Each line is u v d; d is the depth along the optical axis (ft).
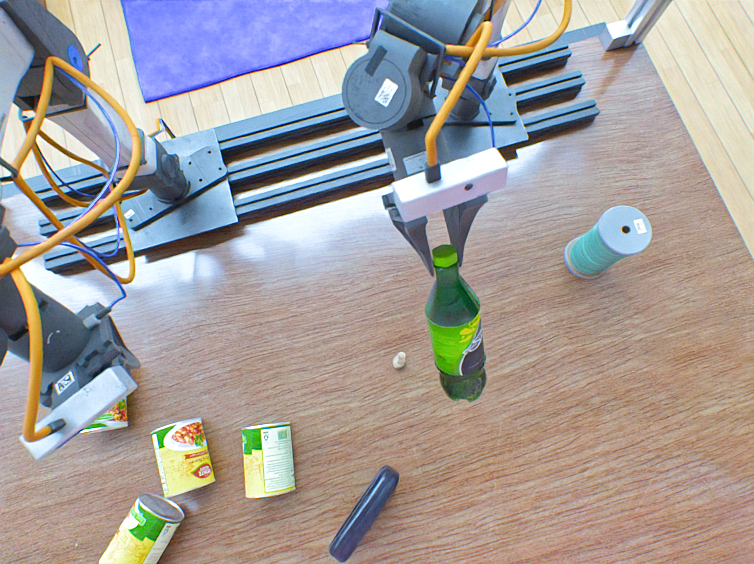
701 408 2.725
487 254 2.949
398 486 2.644
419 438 2.702
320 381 2.780
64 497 2.647
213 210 2.905
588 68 3.248
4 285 1.330
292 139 3.144
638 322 2.843
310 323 2.860
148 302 2.899
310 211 3.026
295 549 2.575
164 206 2.879
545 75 3.238
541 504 2.616
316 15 6.815
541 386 2.762
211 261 2.955
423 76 1.364
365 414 2.735
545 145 3.117
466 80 1.161
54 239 1.238
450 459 2.674
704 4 6.819
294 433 2.714
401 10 1.396
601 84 3.218
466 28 1.403
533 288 2.897
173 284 2.924
